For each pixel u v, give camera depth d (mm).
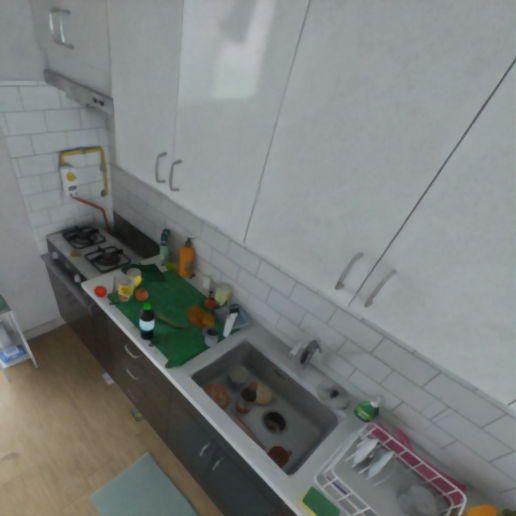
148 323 1318
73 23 1158
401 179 619
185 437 1546
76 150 1757
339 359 1304
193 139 973
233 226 1009
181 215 1663
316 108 676
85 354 2403
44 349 2395
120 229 2242
